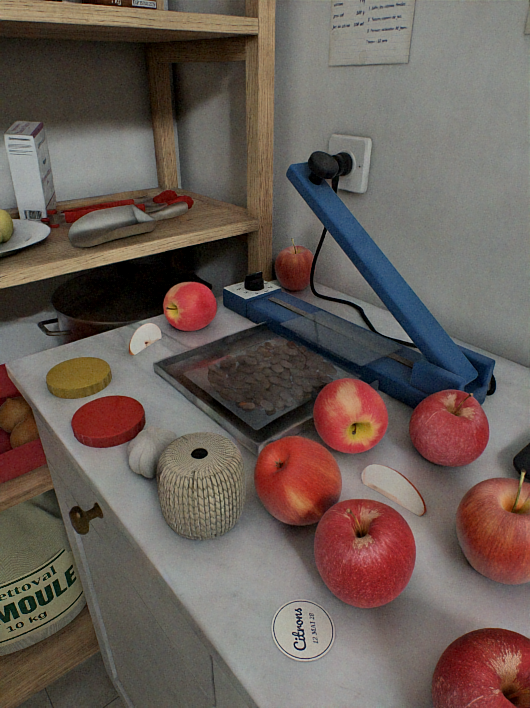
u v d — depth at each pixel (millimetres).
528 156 595
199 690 484
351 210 829
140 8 655
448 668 279
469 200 668
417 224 741
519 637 280
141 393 617
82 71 975
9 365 674
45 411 583
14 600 987
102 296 928
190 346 722
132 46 1016
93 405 569
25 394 626
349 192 820
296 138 872
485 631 290
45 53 923
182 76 1067
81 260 735
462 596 380
